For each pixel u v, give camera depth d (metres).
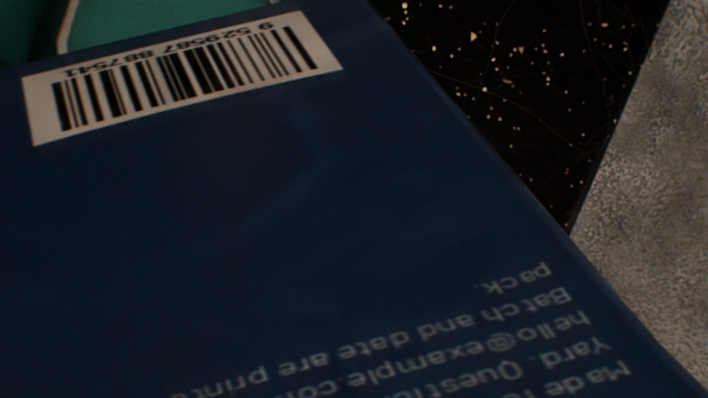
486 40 0.479
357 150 0.139
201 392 0.109
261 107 0.150
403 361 0.108
